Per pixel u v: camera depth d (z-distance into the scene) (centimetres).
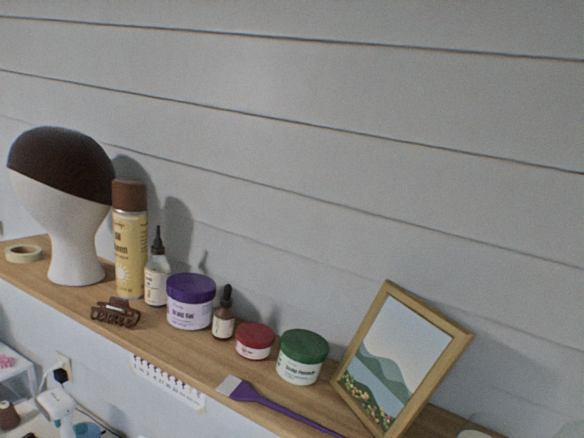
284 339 56.4
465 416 57.0
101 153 65.3
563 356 47.5
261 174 58.8
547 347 48.0
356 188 52.1
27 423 118.4
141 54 62.1
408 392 45.8
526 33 37.4
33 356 135.6
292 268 63.3
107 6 61.5
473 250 48.1
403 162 48.2
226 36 53.9
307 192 55.9
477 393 55.1
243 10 50.7
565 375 48.0
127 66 64.3
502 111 40.9
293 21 47.9
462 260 49.1
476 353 52.6
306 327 66.5
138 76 63.8
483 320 50.9
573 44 36.0
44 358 129.8
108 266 84.7
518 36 37.8
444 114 43.7
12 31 76.0
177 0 55.0
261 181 59.1
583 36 35.5
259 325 63.6
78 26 67.1
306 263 61.7
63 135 60.2
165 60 60.2
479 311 49.9
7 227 108.9
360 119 48.3
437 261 50.6
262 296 69.3
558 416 50.7
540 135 40.0
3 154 93.9
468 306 50.4
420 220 49.3
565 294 44.6
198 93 59.0
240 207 63.7
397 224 51.8
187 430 101.1
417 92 44.3
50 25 70.4
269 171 57.9
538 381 49.7
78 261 72.1
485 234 46.1
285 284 64.9
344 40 45.7
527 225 43.7
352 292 59.1
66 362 120.8
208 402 90.3
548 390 49.5
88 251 73.0
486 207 45.2
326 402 54.5
